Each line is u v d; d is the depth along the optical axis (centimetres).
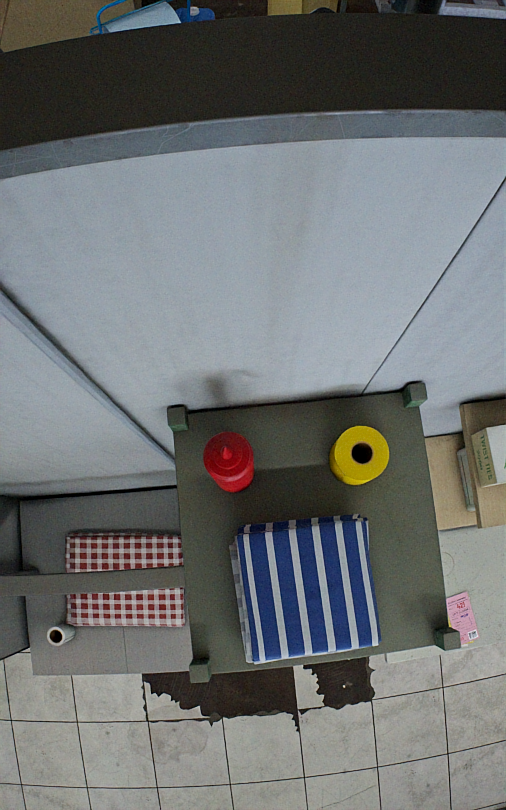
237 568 70.3
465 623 155.7
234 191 30.0
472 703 226.3
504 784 215.8
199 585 72.8
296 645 65.9
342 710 226.7
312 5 297.9
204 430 77.8
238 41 25.3
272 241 35.9
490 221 35.3
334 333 54.2
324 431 77.8
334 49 25.2
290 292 43.9
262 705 227.9
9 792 214.7
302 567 68.2
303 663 70.3
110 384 62.8
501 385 84.2
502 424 92.2
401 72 24.9
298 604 67.1
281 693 229.1
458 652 232.3
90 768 219.2
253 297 44.2
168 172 27.7
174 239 34.3
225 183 29.2
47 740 222.0
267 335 52.9
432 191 31.5
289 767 220.4
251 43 25.3
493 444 84.3
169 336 50.4
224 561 73.6
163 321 46.9
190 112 24.2
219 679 230.9
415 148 27.4
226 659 70.5
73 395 65.5
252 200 31.1
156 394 68.9
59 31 281.4
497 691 227.3
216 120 24.2
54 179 26.9
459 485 124.5
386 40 25.4
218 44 25.3
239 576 70.0
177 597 159.9
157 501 170.1
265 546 68.8
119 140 24.5
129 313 44.5
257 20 25.7
